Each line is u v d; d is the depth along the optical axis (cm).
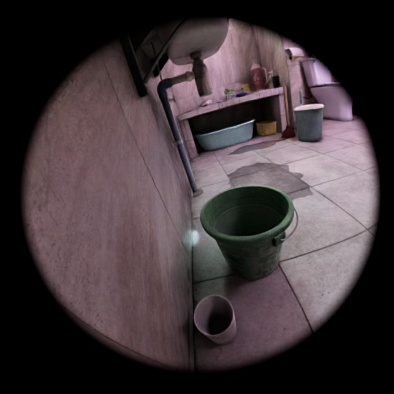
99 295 13.3
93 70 21.2
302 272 37.5
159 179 42.0
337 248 39.4
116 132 25.4
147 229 27.4
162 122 67.9
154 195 35.2
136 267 20.8
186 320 31.6
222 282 42.1
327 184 65.1
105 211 18.0
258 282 39.2
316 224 49.1
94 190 17.0
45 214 10.5
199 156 167.4
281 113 149.1
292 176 79.5
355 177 62.6
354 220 44.7
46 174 11.4
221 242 34.3
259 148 134.6
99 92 22.3
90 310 11.6
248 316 32.8
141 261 22.5
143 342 16.3
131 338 14.8
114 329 13.2
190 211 75.9
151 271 24.4
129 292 17.6
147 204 30.3
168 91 132.9
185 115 144.8
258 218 47.9
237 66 166.0
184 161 82.7
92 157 18.0
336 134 115.9
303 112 107.2
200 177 114.1
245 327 30.9
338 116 148.8
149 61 75.3
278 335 27.5
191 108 185.7
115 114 26.4
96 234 15.5
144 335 17.1
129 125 31.5
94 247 14.7
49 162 11.9
